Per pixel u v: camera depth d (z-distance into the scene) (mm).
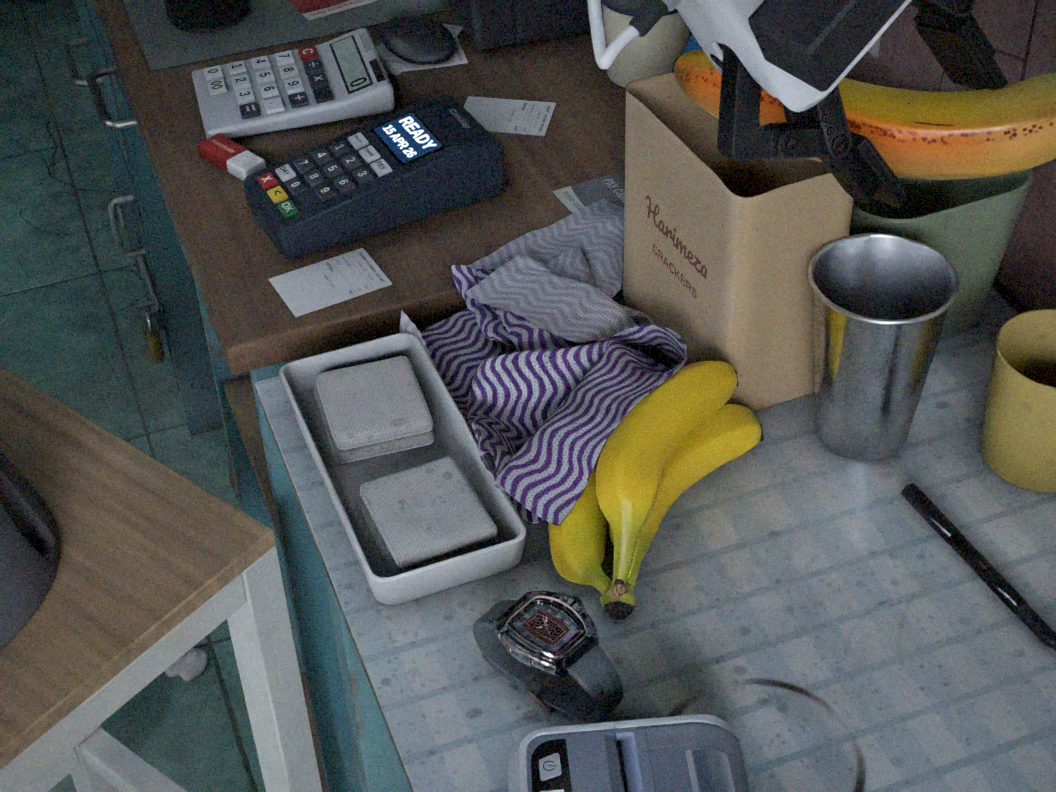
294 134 1322
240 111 1319
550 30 1416
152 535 1163
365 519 966
